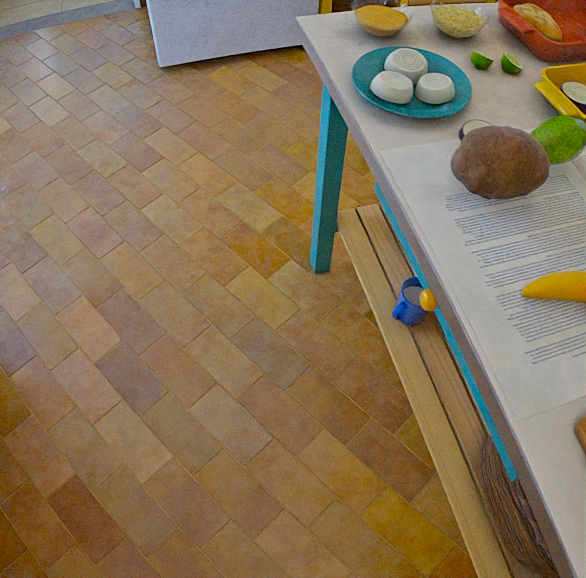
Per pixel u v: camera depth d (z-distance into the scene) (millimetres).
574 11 1002
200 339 1431
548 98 765
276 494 1210
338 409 1330
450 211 673
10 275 1532
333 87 823
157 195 1716
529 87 840
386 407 1335
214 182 1751
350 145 1866
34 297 1490
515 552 901
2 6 2508
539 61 890
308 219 1672
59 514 1158
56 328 1436
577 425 506
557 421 519
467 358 583
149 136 1878
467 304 596
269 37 2070
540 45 862
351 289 1530
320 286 1533
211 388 1355
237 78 2080
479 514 977
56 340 1415
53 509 1164
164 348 1413
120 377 1362
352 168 1801
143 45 2226
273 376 1377
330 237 1420
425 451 1272
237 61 2150
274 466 1247
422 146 740
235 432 1291
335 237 1633
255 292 1517
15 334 1421
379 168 716
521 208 681
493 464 918
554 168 728
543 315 590
